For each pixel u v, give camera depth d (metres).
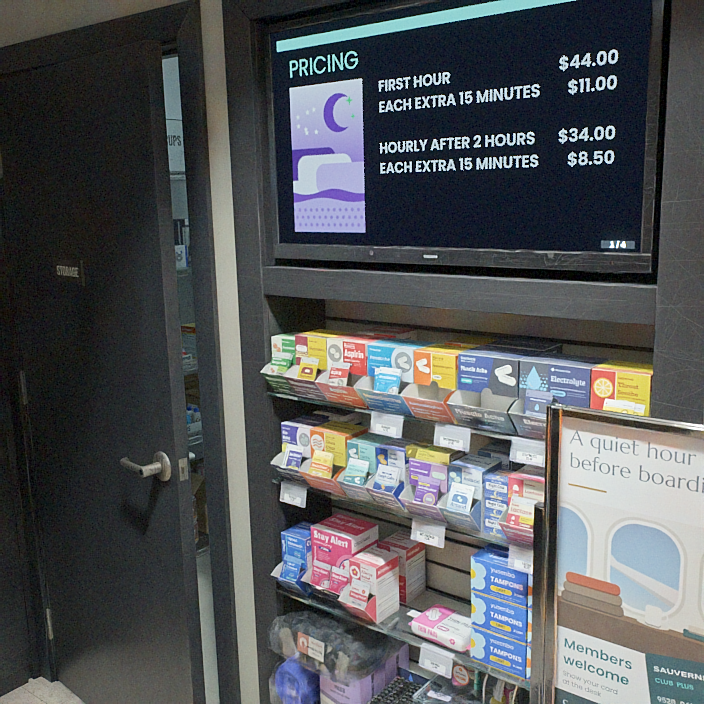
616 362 1.524
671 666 1.261
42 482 2.796
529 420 1.539
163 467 2.173
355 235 1.779
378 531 2.162
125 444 2.329
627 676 1.311
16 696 2.912
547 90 1.452
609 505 1.278
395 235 1.713
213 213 2.036
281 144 1.867
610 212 1.419
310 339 1.902
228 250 2.025
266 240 1.944
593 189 1.431
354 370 1.832
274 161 1.887
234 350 2.075
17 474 2.869
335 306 2.120
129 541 2.408
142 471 2.144
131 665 2.533
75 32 2.228
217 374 2.107
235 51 1.870
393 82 1.650
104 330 2.308
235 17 1.852
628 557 1.273
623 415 1.244
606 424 1.257
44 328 2.586
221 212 2.017
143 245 2.088
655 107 1.340
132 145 2.049
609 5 1.360
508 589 1.677
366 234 1.760
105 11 2.161
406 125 1.649
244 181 1.924
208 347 2.109
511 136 1.510
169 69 3.866
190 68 1.972
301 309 2.070
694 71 1.271
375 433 1.939
